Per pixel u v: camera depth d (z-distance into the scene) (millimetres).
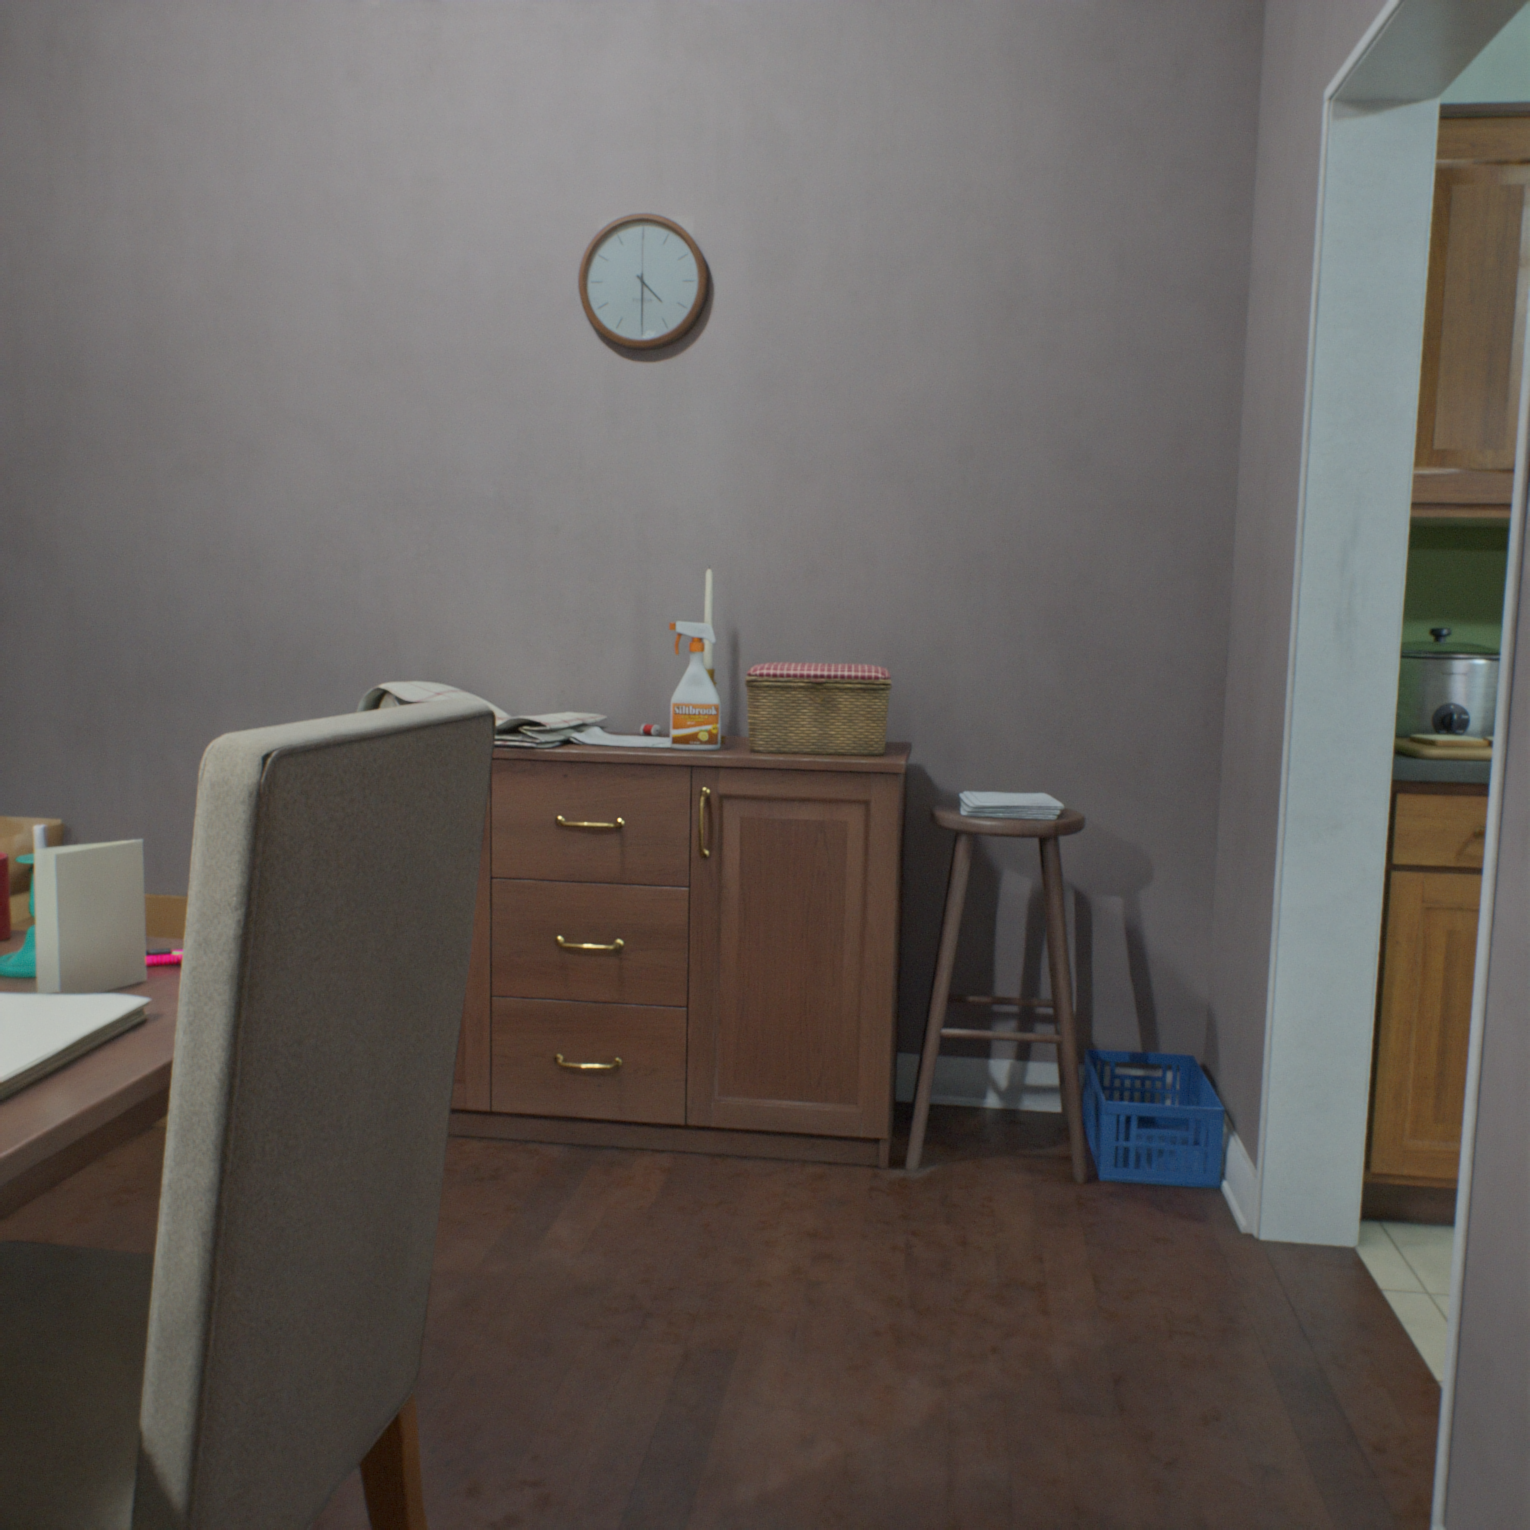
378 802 1143
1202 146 3140
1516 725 1567
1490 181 2771
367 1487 1487
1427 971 2680
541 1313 2379
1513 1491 1500
